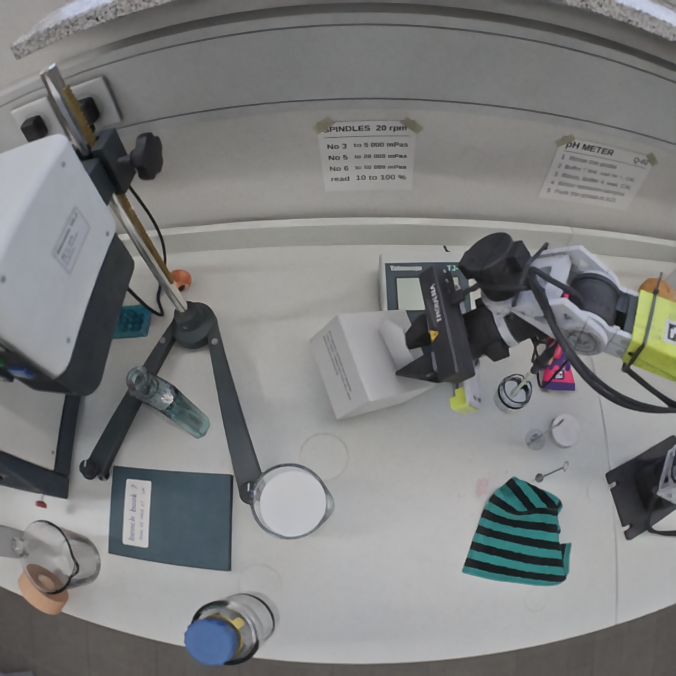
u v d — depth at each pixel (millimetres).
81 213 295
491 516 578
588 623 488
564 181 663
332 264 784
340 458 631
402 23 397
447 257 686
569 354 347
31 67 410
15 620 1163
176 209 749
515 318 426
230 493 597
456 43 416
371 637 510
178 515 580
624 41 390
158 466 627
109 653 1157
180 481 604
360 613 527
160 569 554
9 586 513
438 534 575
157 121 515
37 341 255
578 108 477
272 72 462
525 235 755
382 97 501
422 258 686
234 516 594
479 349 460
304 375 690
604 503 574
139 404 645
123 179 393
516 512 558
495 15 393
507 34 393
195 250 807
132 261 399
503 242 391
